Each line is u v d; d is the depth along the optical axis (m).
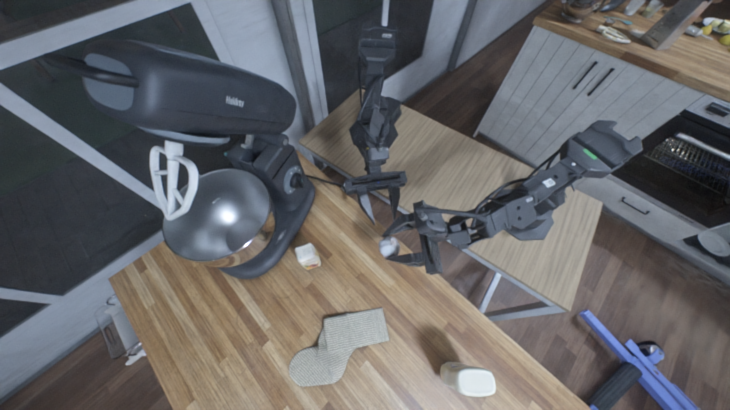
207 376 0.558
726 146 1.165
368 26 0.690
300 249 0.598
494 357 0.579
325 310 0.626
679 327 1.437
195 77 0.326
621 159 0.488
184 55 0.328
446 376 0.502
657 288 1.543
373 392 0.545
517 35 2.943
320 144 1.064
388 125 1.029
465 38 2.338
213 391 0.545
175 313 0.620
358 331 0.595
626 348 1.384
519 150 1.922
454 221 0.464
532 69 1.525
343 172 1.021
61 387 1.283
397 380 0.556
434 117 2.263
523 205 0.460
